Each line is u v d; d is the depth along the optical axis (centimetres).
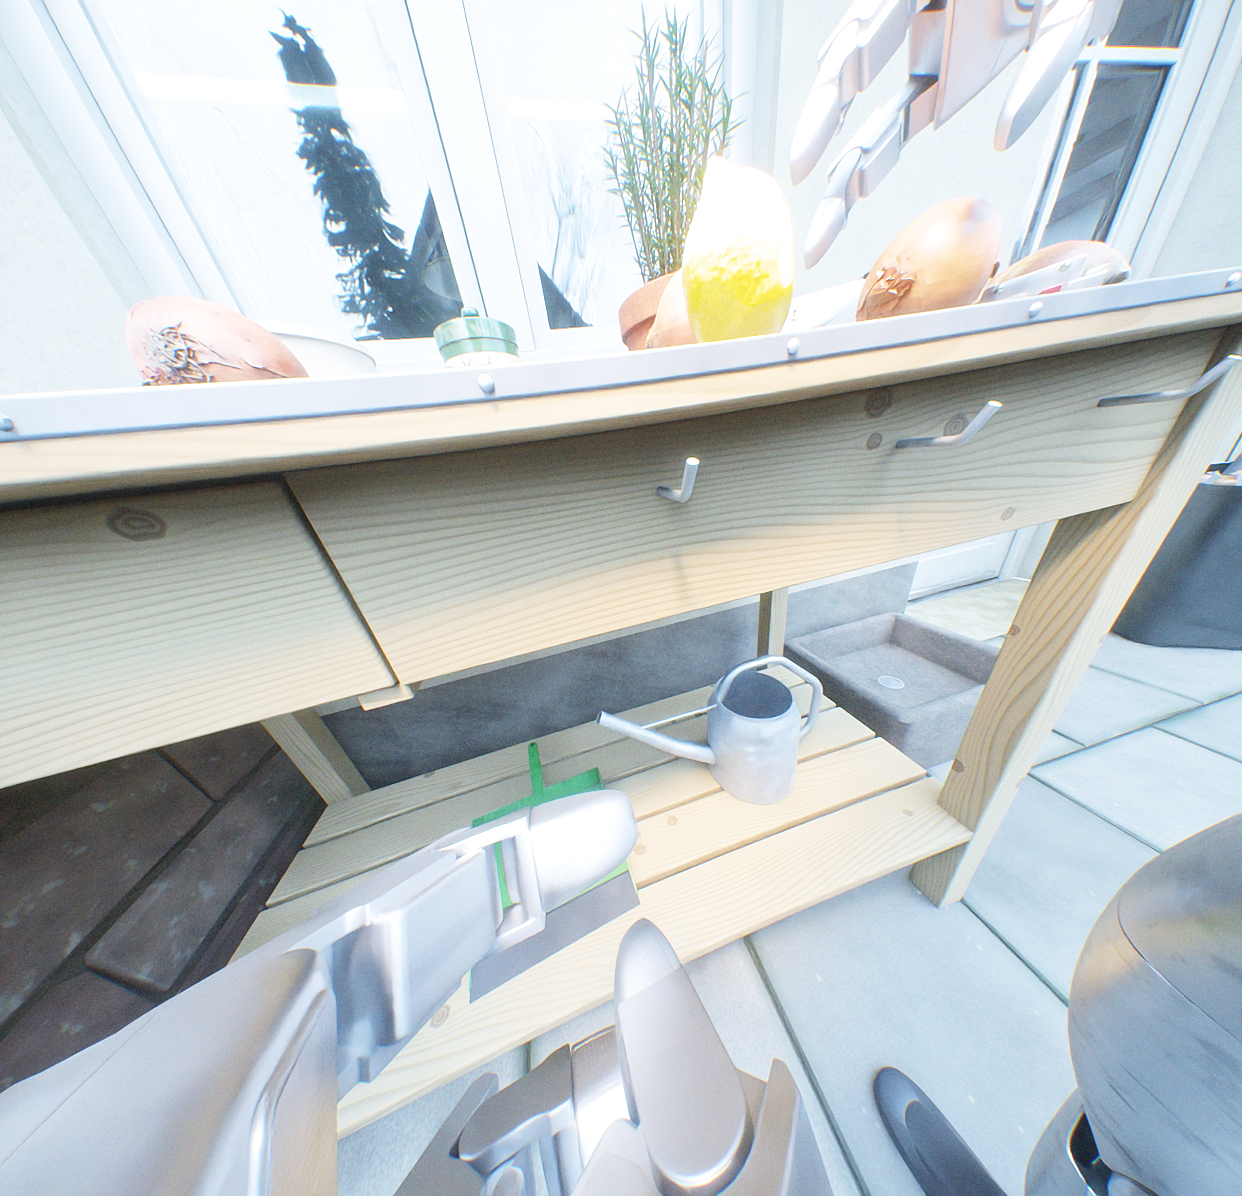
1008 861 66.6
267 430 11.9
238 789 66.8
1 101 44.3
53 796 46.0
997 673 44.2
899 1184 41.6
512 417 13.5
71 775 47.7
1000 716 45.1
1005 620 135.2
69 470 11.2
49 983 42.9
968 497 26.8
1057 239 426.8
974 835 52.3
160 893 52.5
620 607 22.7
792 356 15.3
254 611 17.4
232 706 18.9
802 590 106.5
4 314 49.7
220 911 59.0
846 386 17.2
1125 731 88.0
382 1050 6.3
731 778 59.5
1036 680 40.9
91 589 15.6
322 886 59.8
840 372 16.3
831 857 51.3
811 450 21.8
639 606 23.0
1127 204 111.4
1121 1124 21.9
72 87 48.3
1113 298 18.4
